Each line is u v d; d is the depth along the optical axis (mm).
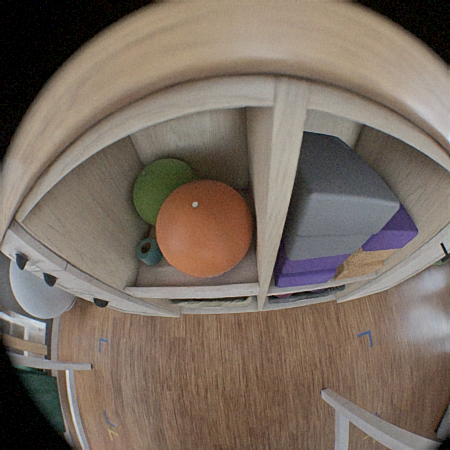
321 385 546
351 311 737
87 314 666
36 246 80
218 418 460
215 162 459
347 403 331
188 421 431
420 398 320
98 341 586
